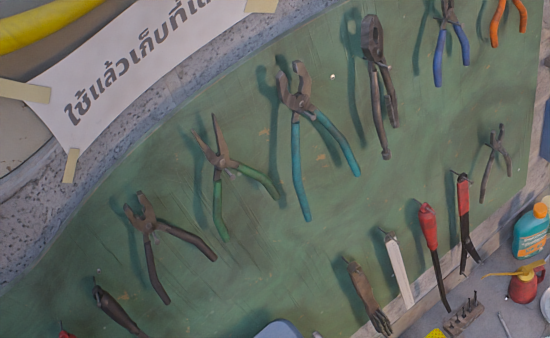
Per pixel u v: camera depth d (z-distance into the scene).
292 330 0.779
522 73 0.973
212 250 0.644
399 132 0.810
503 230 1.517
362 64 0.650
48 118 0.327
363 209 0.870
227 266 0.688
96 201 0.427
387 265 1.060
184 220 0.571
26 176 0.336
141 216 0.477
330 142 0.703
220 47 0.493
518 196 1.454
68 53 0.318
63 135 0.355
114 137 0.435
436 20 0.697
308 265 0.847
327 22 0.556
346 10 0.565
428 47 0.725
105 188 0.432
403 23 0.653
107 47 0.347
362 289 0.944
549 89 1.176
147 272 0.560
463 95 0.876
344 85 0.651
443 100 0.842
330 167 0.737
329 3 0.576
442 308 1.475
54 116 0.332
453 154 0.979
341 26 0.577
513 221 1.533
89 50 0.327
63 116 0.342
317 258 0.855
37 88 0.301
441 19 0.678
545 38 1.019
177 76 0.471
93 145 0.409
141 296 0.571
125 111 0.429
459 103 0.883
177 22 0.413
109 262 0.490
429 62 0.750
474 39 0.792
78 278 0.447
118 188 0.451
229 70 0.496
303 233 0.784
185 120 0.485
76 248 0.425
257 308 0.805
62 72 0.314
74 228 0.410
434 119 0.859
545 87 1.155
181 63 0.461
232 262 0.692
